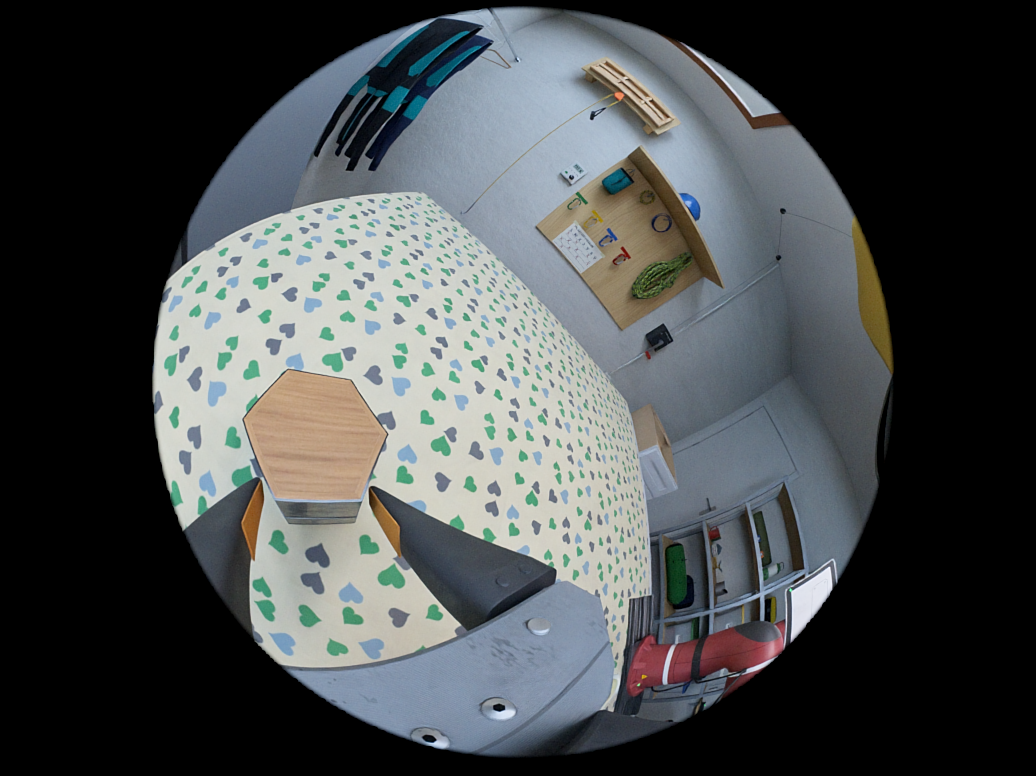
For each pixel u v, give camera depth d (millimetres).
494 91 710
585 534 420
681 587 1073
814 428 1001
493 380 448
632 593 422
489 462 347
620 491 626
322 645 57
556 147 984
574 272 1527
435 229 564
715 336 1559
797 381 1377
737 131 381
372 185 1193
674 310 1530
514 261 1545
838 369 595
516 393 483
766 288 1144
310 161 528
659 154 852
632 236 1265
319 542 131
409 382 308
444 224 620
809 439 1016
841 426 603
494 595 52
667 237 1202
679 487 2043
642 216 1161
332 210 297
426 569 67
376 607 131
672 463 1611
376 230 380
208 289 79
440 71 352
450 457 302
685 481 2030
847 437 501
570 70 528
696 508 1735
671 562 1284
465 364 412
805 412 1167
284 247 198
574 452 539
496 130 935
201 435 61
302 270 223
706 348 1648
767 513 1079
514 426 430
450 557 69
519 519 330
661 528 1885
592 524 453
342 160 751
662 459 1351
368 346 279
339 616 96
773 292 1132
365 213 372
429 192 1257
